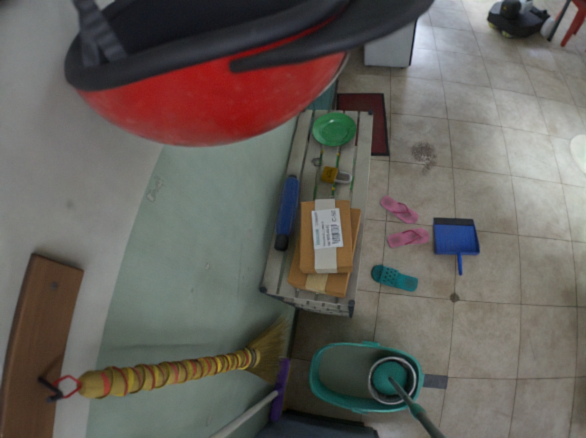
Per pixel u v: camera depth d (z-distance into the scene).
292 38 0.143
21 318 0.171
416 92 1.871
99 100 0.161
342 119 0.960
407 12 0.112
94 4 0.108
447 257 1.430
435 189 1.582
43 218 0.204
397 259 1.475
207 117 0.173
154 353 0.376
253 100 0.169
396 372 1.120
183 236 0.440
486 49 1.962
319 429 1.042
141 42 0.254
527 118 1.657
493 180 1.539
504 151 1.596
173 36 0.271
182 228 0.435
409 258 1.465
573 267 1.258
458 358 1.233
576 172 1.451
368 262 1.495
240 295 0.691
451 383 1.193
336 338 1.378
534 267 1.313
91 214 0.261
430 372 1.235
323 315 1.432
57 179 0.215
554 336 1.155
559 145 1.541
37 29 0.159
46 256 0.210
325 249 0.646
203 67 0.138
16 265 0.178
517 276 1.317
